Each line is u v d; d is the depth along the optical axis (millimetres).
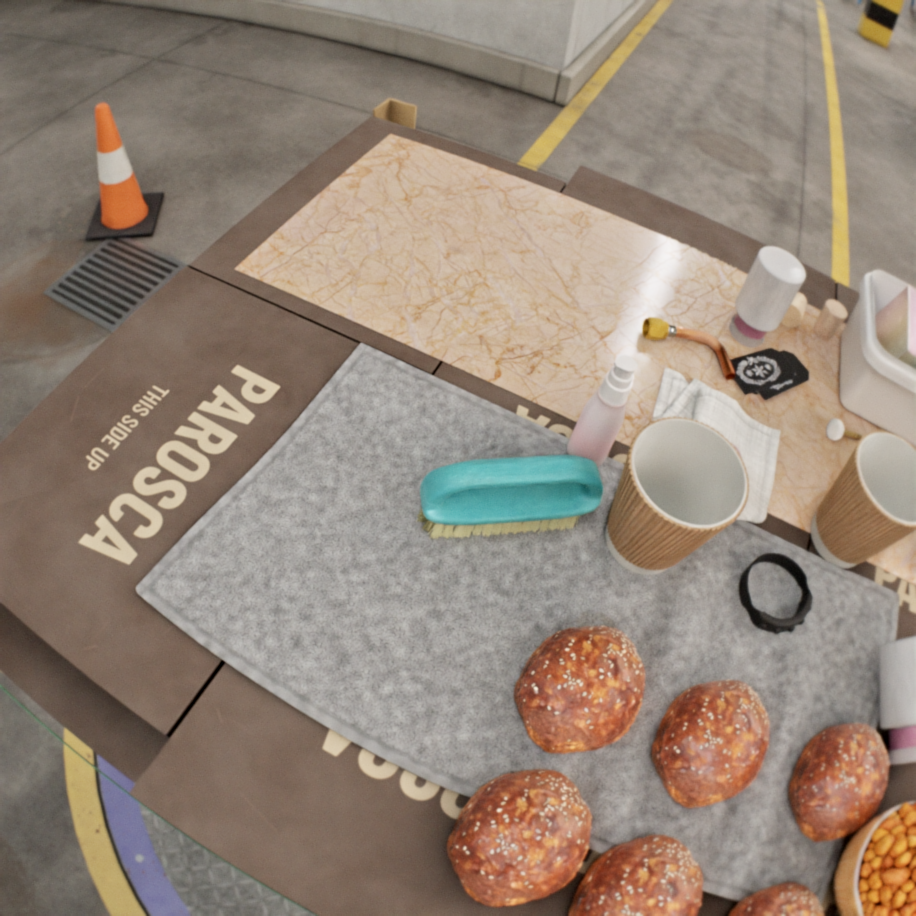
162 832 1109
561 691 456
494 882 374
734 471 507
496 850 384
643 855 382
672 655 501
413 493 604
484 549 572
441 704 487
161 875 1051
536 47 2816
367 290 765
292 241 814
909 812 347
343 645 515
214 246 805
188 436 635
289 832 422
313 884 398
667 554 509
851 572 556
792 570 552
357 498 598
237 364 692
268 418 652
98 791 1147
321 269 784
